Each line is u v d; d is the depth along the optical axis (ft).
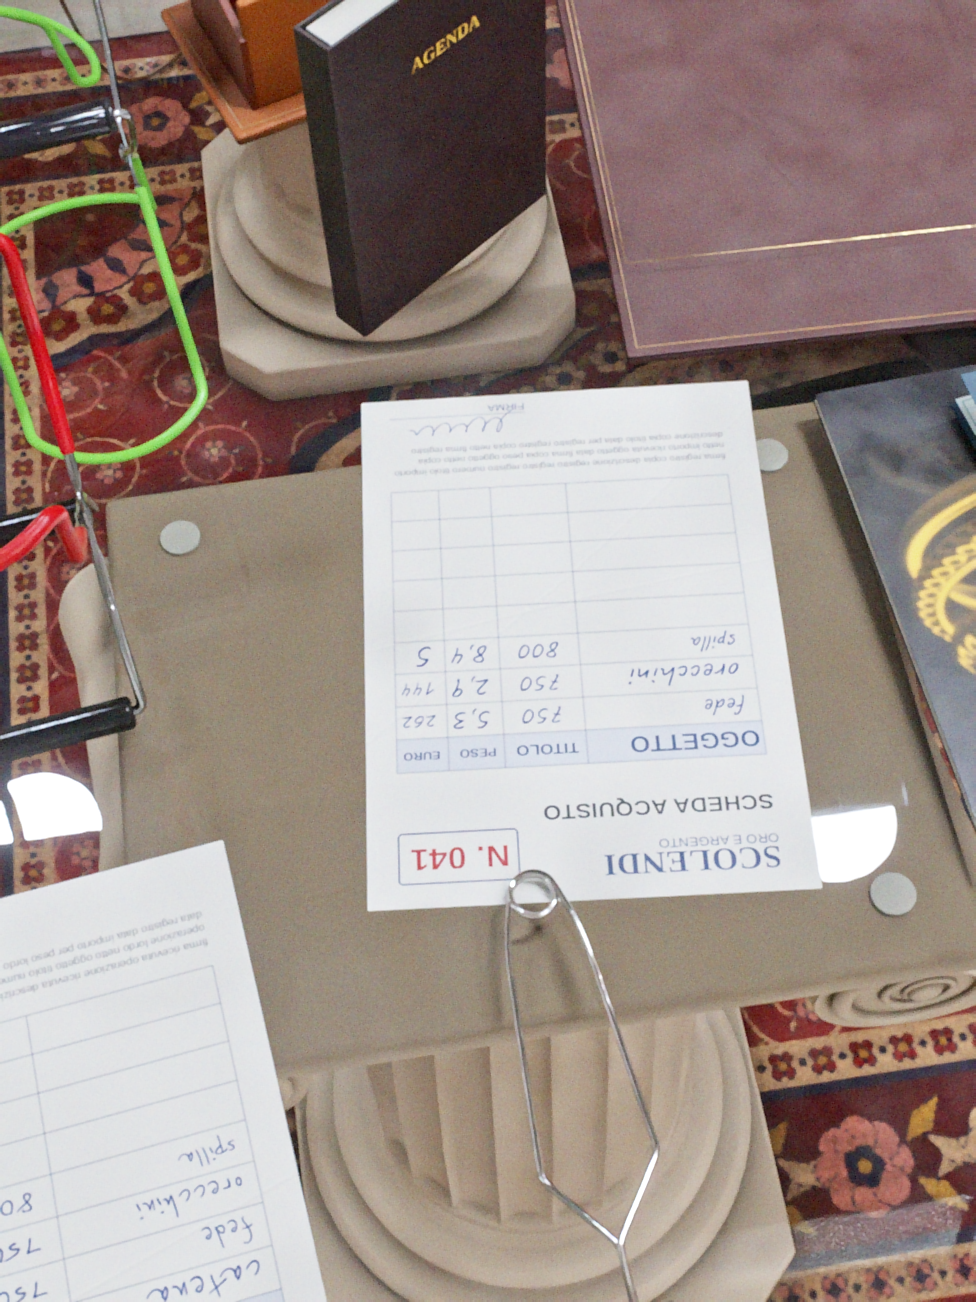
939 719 2.914
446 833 2.859
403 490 3.200
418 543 3.143
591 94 3.661
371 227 3.174
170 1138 2.631
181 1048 2.698
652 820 2.861
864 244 3.438
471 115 3.195
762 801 2.873
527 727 2.954
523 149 3.387
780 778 2.893
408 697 2.989
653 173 3.547
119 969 2.763
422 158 3.163
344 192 3.061
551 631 3.045
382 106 2.989
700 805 2.872
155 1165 2.611
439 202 3.285
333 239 3.204
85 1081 2.677
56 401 2.799
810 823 2.851
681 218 3.485
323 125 2.963
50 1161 2.619
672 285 3.390
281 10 3.491
